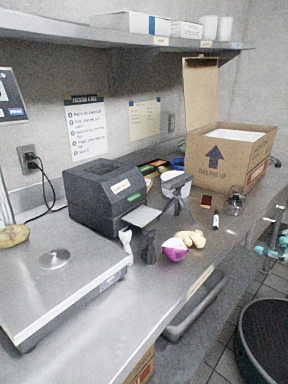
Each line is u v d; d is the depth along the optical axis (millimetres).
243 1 1958
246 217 1032
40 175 1108
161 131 1670
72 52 1068
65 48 1043
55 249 683
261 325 1361
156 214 907
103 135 1301
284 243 701
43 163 1102
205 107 1338
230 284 1617
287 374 1174
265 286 1919
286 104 2077
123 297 675
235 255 1859
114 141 1375
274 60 2039
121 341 574
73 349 562
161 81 1528
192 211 1073
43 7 953
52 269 656
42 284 614
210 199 1136
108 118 1299
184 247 792
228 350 1505
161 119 1633
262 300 1495
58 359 547
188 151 1251
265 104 2163
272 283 1947
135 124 1457
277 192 1234
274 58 2035
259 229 1171
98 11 1111
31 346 552
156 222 996
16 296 586
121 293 687
